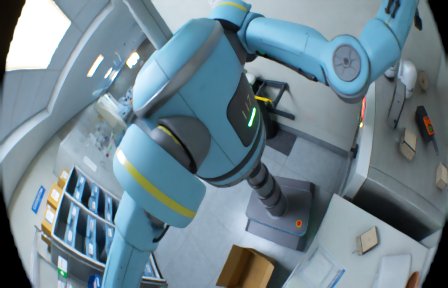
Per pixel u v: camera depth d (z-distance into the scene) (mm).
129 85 9694
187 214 235
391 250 140
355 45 148
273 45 301
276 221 1015
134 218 212
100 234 1230
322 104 962
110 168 2268
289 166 1423
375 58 126
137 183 186
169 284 1351
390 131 239
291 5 608
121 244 199
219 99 304
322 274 267
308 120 1222
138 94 272
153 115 281
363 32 136
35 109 505
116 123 5108
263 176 678
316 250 325
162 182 201
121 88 9282
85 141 1885
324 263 282
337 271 248
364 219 267
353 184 326
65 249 457
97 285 569
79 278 524
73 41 921
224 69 298
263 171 673
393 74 253
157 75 245
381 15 91
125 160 194
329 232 328
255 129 417
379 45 111
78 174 1346
